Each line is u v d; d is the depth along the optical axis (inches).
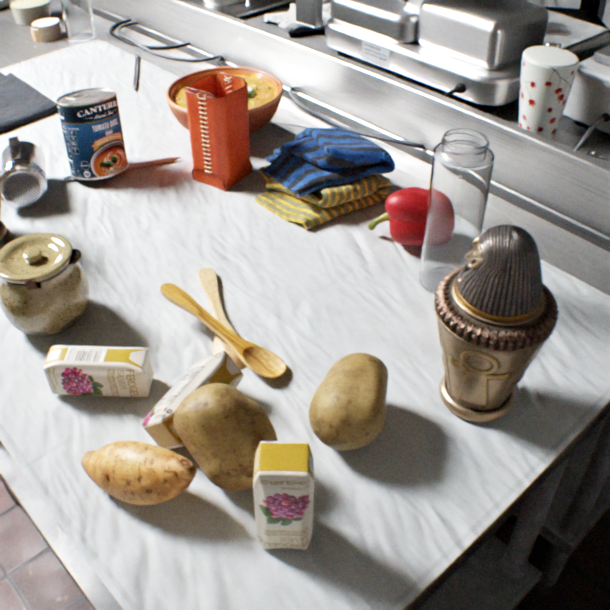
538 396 27.82
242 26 51.58
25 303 28.56
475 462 25.39
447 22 46.57
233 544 22.86
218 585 21.72
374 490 24.51
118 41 59.35
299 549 22.73
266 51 50.80
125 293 32.86
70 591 58.05
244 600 21.33
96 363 26.75
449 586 48.40
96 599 47.49
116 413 27.21
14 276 28.07
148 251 35.41
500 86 45.42
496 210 38.33
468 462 25.39
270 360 29.17
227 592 21.54
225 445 22.98
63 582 58.68
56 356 27.09
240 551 22.67
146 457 22.88
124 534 23.09
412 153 44.52
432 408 27.41
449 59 47.60
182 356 29.65
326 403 24.39
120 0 63.12
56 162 42.69
